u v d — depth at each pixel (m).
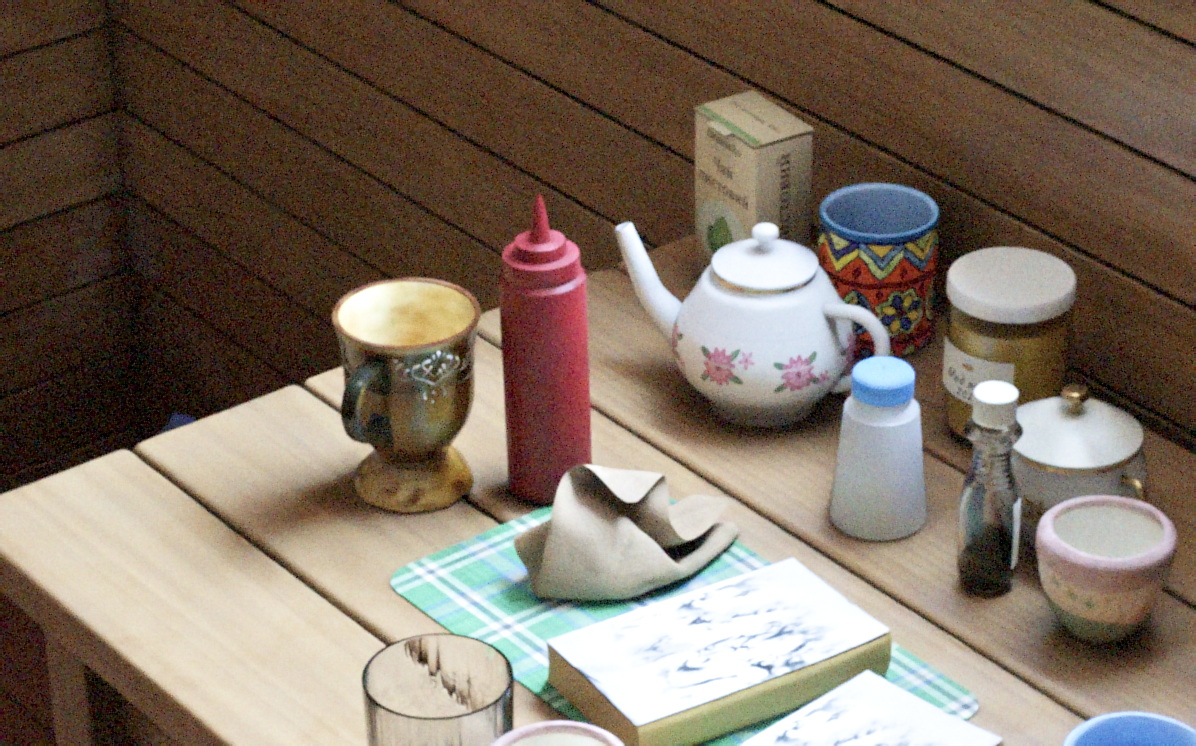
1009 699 2.073
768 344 2.300
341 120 3.089
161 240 3.440
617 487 2.158
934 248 2.406
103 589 2.182
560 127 2.817
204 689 2.087
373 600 2.170
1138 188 2.297
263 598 2.172
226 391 3.432
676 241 2.583
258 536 2.236
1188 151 2.248
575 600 2.166
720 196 2.477
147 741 2.278
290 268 3.249
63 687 2.295
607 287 2.520
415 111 2.989
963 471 2.305
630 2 2.685
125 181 3.461
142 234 3.469
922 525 2.238
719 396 2.324
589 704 2.047
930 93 2.435
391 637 2.136
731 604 2.110
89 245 3.477
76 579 2.192
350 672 2.102
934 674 2.093
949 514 2.252
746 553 2.211
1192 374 2.313
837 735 1.990
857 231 2.458
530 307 2.193
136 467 2.309
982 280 2.284
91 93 3.405
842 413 2.364
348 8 3.019
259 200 3.255
